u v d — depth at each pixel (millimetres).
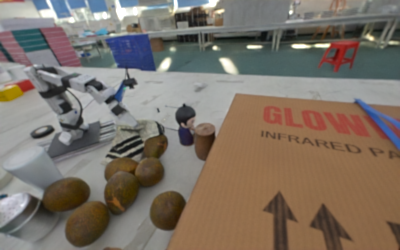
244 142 301
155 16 7803
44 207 336
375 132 293
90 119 753
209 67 3848
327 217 185
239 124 350
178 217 287
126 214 363
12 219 285
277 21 4514
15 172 318
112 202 329
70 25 11025
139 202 385
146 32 6286
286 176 233
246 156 271
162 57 5371
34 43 2732
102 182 444
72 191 342
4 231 285
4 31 2530
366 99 686
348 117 338
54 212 354
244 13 4700
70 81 416
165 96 898
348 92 752
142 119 495
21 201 307
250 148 286
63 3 10176
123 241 319
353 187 212
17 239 341
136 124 480
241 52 4958
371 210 187
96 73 1484
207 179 241
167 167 469
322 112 362
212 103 778
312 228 177
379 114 311
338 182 219
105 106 859
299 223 182
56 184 338
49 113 847
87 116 781
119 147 473
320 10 5985
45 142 577
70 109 513
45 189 338
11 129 739
